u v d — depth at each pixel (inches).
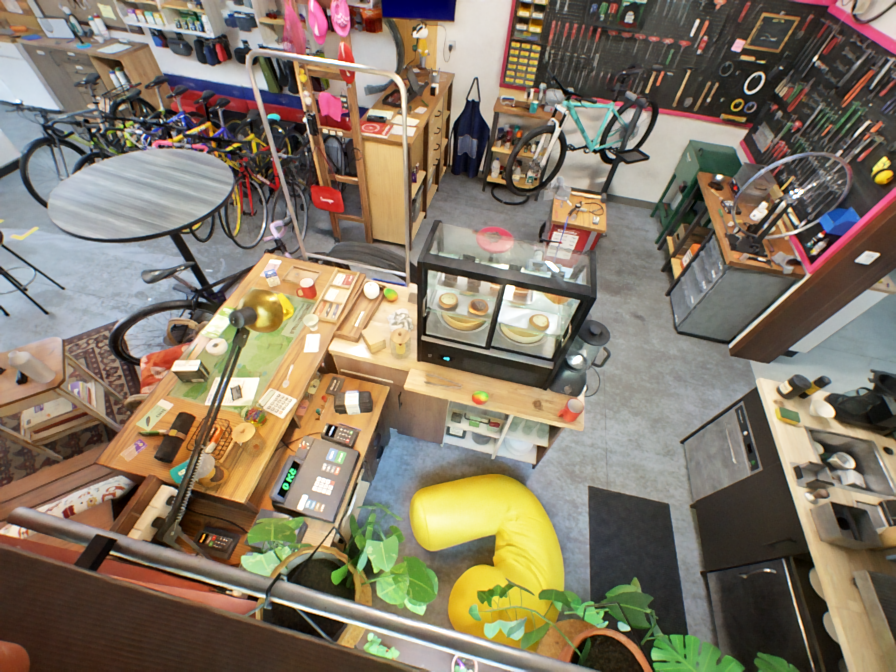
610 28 137.76
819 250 103.64
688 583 89.72
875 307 153.66
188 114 160.15
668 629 83.86
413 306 86.98
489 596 35.25
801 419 78.46
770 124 138.95
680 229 153.33
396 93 142.57
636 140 164.53
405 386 74.14
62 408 90.68
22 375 80.06
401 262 95.67
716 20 130.13
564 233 127.73
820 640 61.49
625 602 26.50
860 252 95.85
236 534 63.39
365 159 128.94
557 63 147.82
